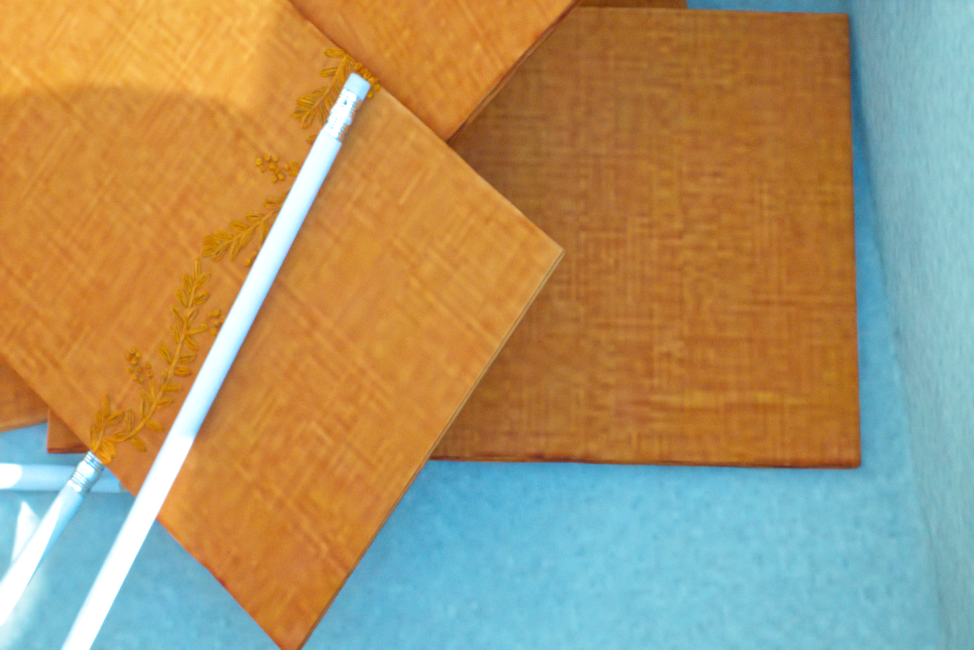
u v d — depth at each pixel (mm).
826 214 615
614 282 608
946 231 545
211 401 566
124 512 600
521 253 553
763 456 599
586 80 621
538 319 605
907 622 593
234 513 563
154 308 579
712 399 602
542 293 606
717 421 601
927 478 589
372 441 556
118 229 586
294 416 563
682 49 624
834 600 595
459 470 605
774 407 602
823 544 600
